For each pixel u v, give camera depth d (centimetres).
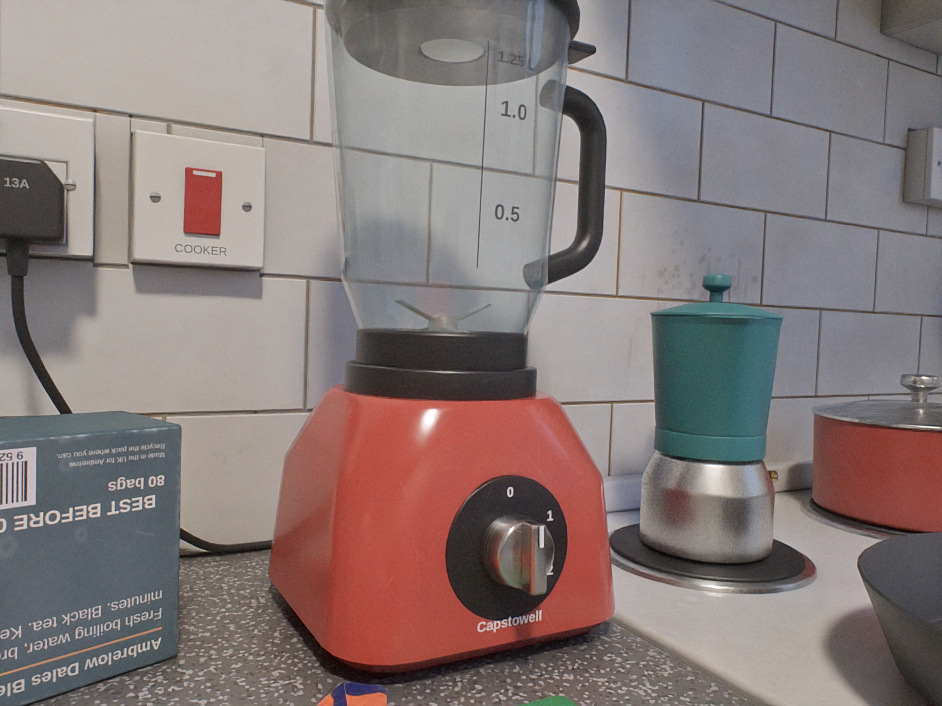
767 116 80.6
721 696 36.0
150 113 51.0
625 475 72.8
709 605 47.3
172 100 51.6
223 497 54.8
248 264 52.8
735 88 77.8
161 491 36.9
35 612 32.9
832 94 85.3
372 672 36.5
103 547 34.9
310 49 56.0
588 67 68.5
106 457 34.8
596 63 68.9
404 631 35.3
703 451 53.4
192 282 52.9
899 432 63.6
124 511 35.6
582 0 67.8
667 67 73.1
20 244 43.3
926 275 96.3
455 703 34.4
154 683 35.3
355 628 35.4
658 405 56.4
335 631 36.0
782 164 81.9
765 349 53.0
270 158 55.0
